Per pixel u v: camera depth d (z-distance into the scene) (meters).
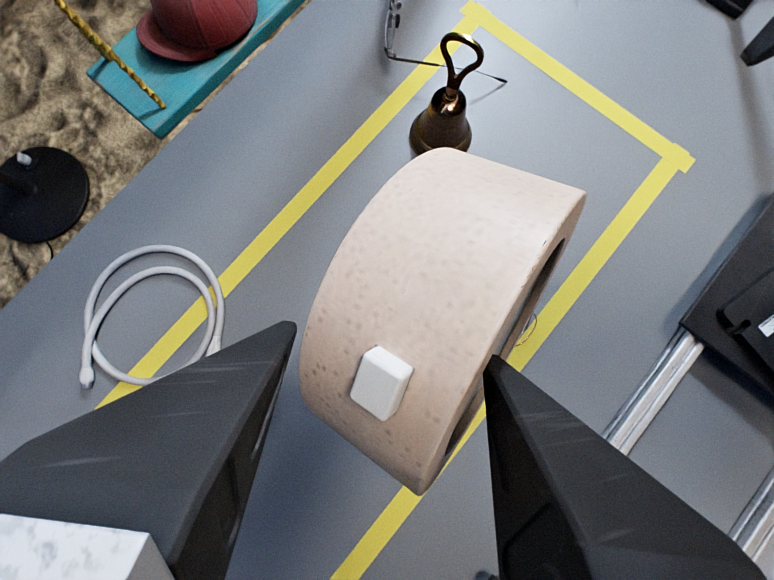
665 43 0.450
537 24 0.456
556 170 0.427
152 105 0.668
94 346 0.395
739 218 0.416
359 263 0.080
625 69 0.446
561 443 0.069
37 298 0.411
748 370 0.365
